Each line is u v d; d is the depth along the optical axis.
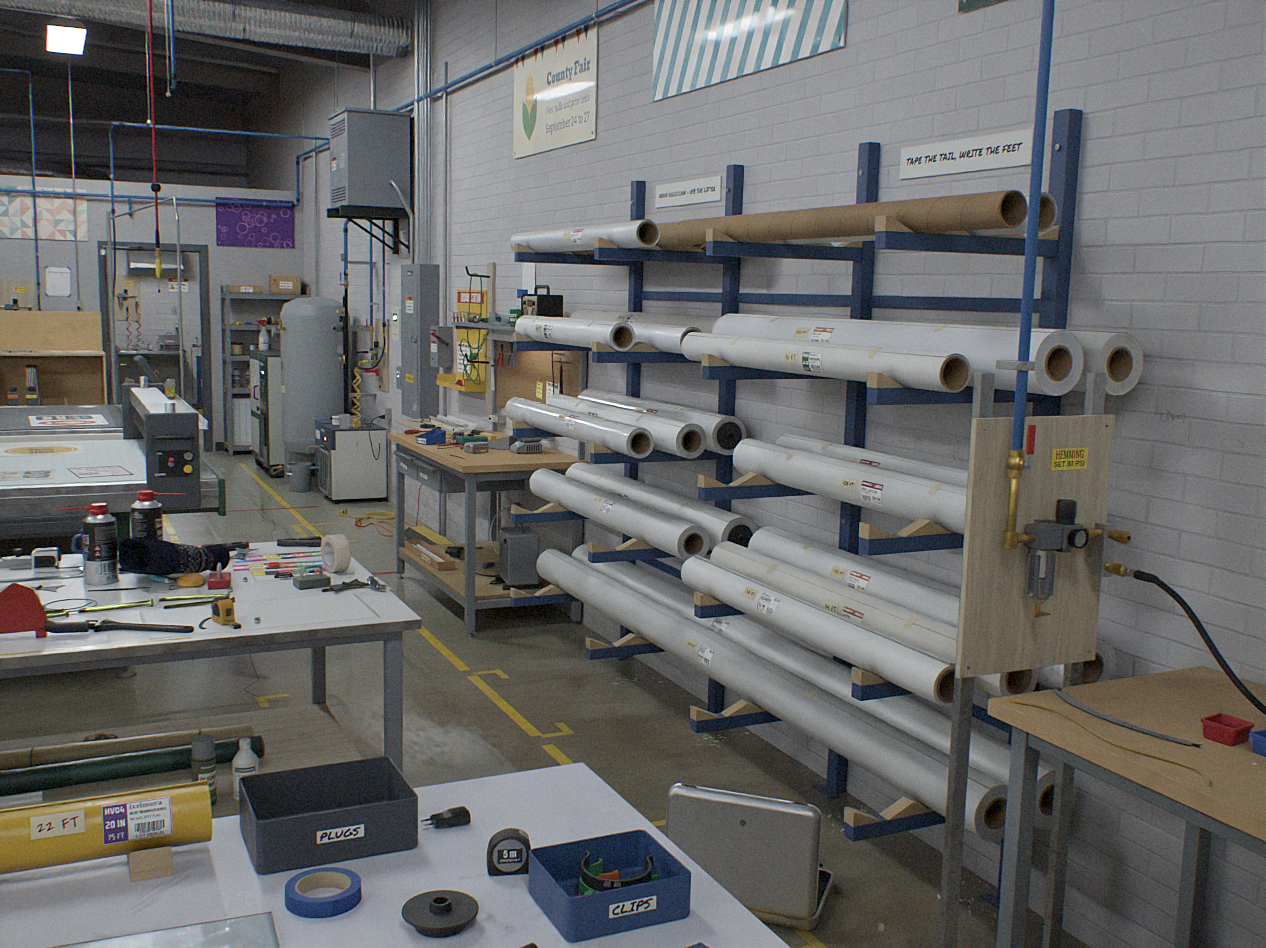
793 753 4.791
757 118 4.840
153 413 5.266
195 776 3.561
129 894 1.857
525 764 4.663
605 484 5.780
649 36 5.655
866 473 3.662
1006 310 3.617
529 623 6.644
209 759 3.561
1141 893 3.266
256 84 14.055
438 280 8.781
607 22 6.059
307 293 12.950
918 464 3.761
